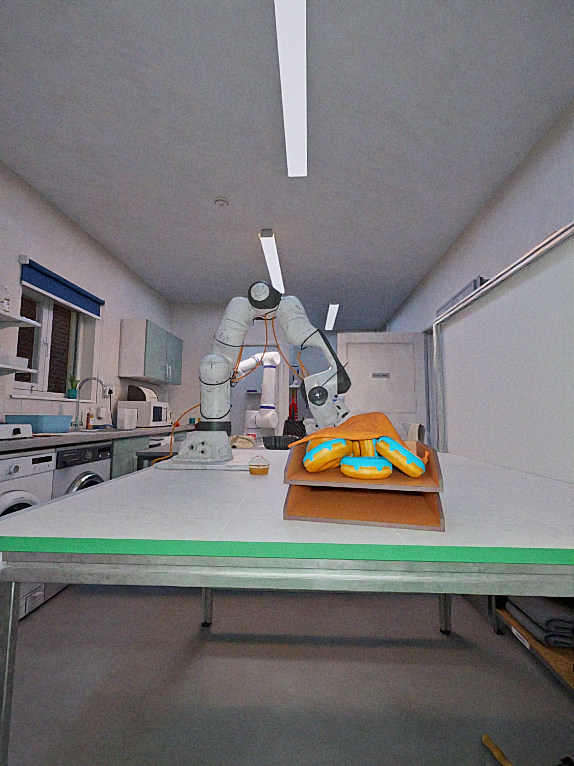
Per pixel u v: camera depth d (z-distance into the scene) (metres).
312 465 0.660
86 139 2.199
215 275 4.314
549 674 1.480
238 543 0.516
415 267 4.036
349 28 1.558
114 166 2.436
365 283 4.532
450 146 2.231
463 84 1.815
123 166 2.435
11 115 2.027
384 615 1.911
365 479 0.637
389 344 4.337
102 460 2.544
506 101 1.911
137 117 2.033
